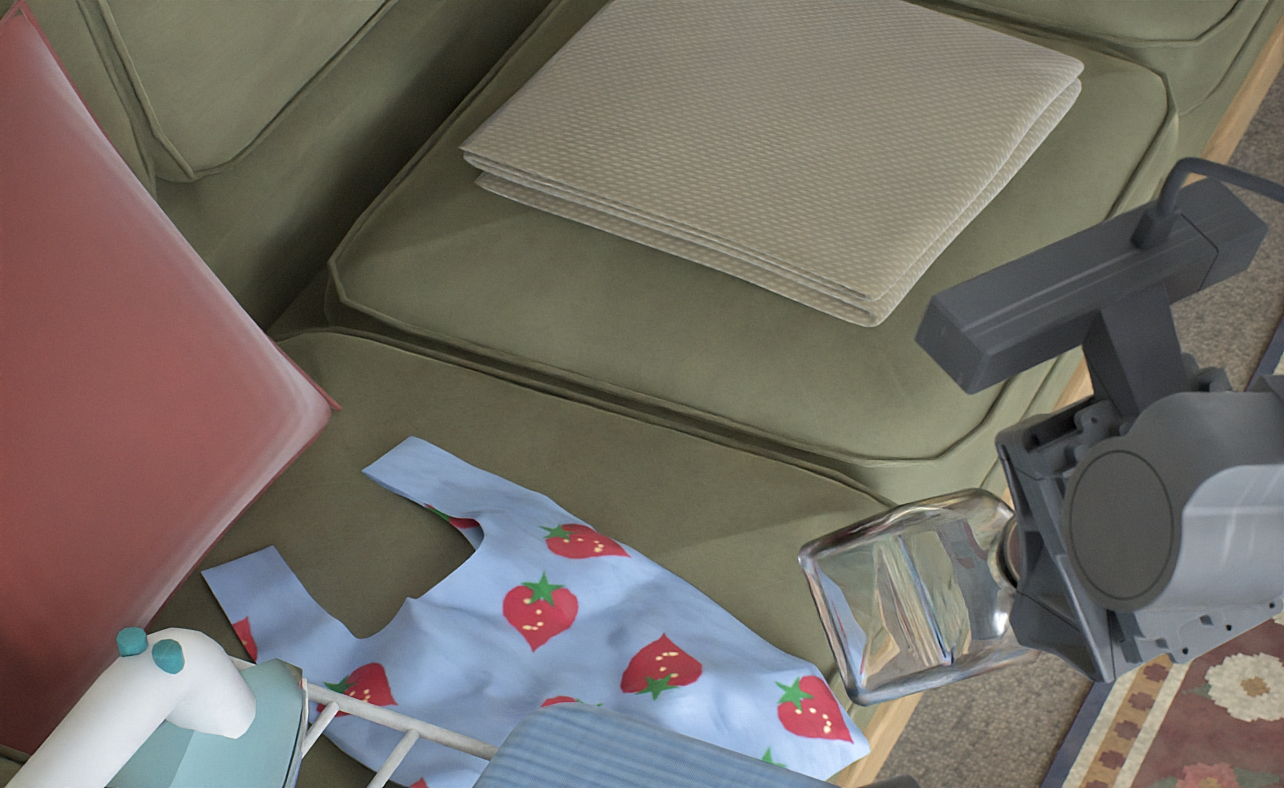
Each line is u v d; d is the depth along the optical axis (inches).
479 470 81.09
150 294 74.41
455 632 75.70
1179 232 38.84
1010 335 37.22
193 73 85.12
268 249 91.01
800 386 84.04
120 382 73.28
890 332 85.33
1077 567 35.32
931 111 88.91
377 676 74.71
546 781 50.95
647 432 82.82
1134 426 34.38
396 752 52.07
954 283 87.18
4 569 70.93
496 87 94.75
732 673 74.91
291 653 75.76
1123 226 38.75
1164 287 38.45
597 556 77.74
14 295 70.88
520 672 75.44
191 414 75.23
